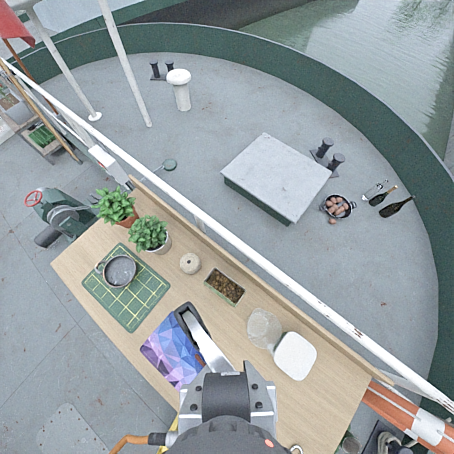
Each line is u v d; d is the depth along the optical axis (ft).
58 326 4.299
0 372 3.774
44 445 3.286
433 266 5.267
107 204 1.942
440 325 4.527
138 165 2.359
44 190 4.240
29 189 5.844
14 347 4.027
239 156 5.826
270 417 0.404
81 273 2.224
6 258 4.890
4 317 4.276
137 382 3.947
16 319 4.284
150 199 2.654
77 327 4.321
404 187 6.421
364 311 4.721
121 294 2.141
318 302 1.778
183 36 8.861
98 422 3.584
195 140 6.895
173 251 2.382
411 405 1.719
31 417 3.484
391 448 3.177
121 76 8.607
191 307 0.982
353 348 4.370
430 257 5.380
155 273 2.254
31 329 4.223
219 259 2.363
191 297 2.172
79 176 6.097
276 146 6.061
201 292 2.198
